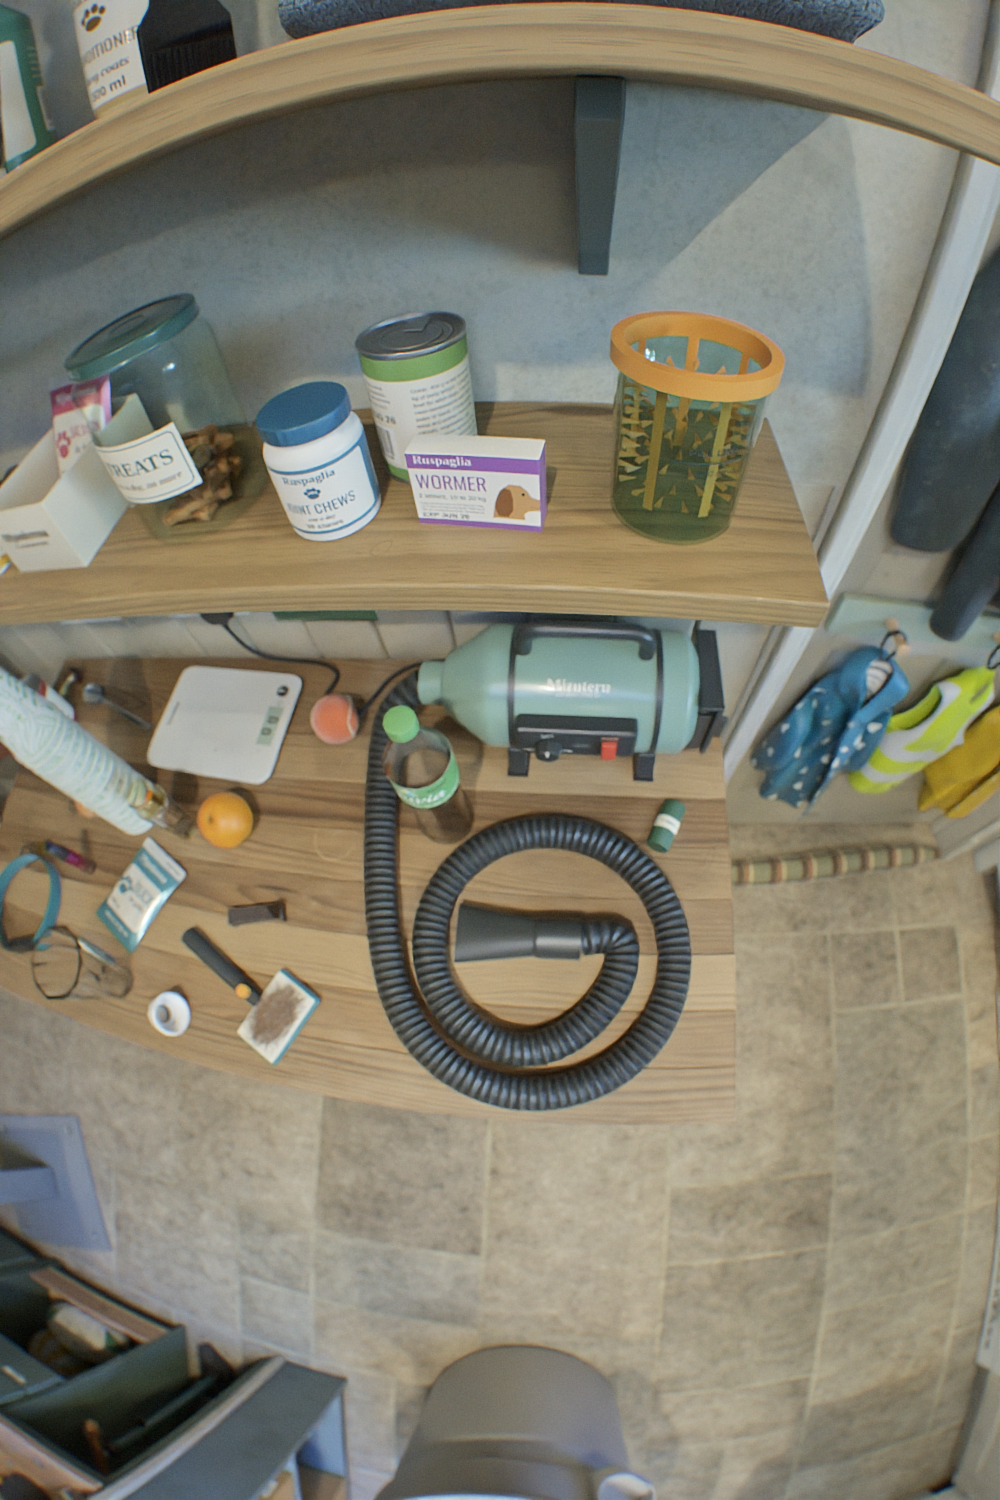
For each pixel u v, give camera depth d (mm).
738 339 304
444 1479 387
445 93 235
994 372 405
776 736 1059
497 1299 997
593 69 105
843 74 92
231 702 764
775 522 387
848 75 92
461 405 365
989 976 1369
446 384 342
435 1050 537
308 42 87
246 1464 370
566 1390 731
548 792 720
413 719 487
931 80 83
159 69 99
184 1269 943
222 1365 776
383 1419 759
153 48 87
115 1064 1234
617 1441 592
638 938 631
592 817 703
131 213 270
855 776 1192
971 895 1498
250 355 413
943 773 1165
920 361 368
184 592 362
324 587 359
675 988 568
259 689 774
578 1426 597
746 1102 1257
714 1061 560
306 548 376
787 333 389
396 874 667
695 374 262
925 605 780
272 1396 652
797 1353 864
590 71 113
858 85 94
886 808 1510
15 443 445
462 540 376
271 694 770
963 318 389
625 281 367
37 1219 902
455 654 655
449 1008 558
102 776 586
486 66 104
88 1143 1093
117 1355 609
